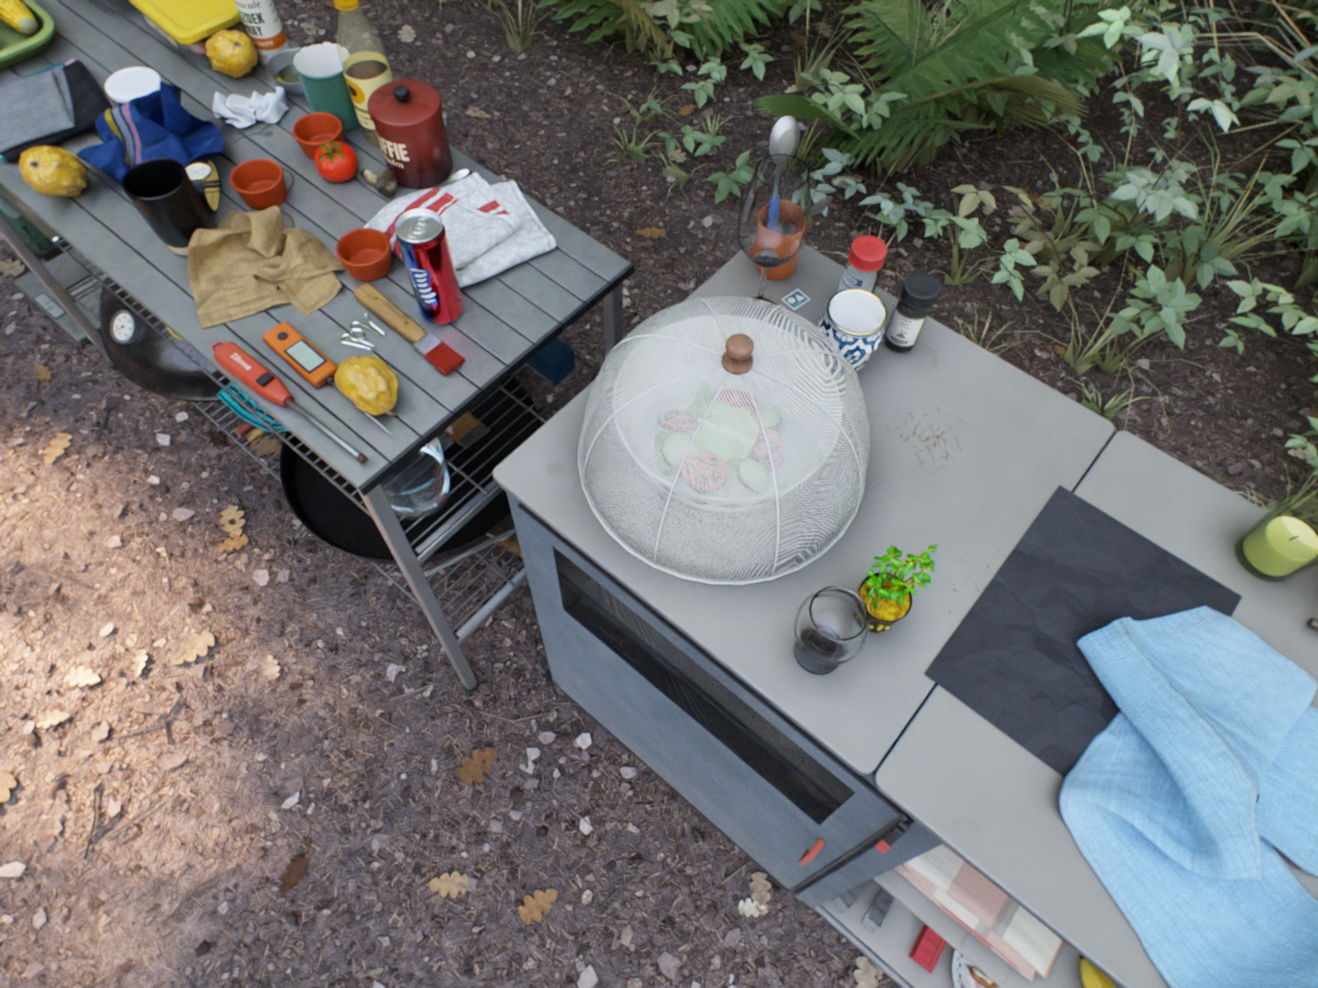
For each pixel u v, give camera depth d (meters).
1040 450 1.016
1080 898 0.774
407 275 1.158
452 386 1.067
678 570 0.912
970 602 0.916
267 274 1.131
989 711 0.856
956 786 0.819
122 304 1.706
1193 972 0.744
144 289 1.133
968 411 1.043
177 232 1.119
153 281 1.140
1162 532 0.965
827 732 0.842
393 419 1.040
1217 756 0.773
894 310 1.055
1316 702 0.871
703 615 0.900
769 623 0.897
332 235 1.193
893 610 0.857
